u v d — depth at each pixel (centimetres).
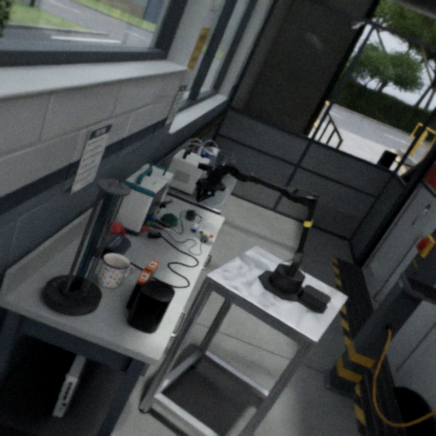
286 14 709.5
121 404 139.9
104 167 170.2
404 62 2470.0
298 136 491.5
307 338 165.9
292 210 526.6
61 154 125.0
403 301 250.0
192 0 208.5
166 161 267.0
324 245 491.8
